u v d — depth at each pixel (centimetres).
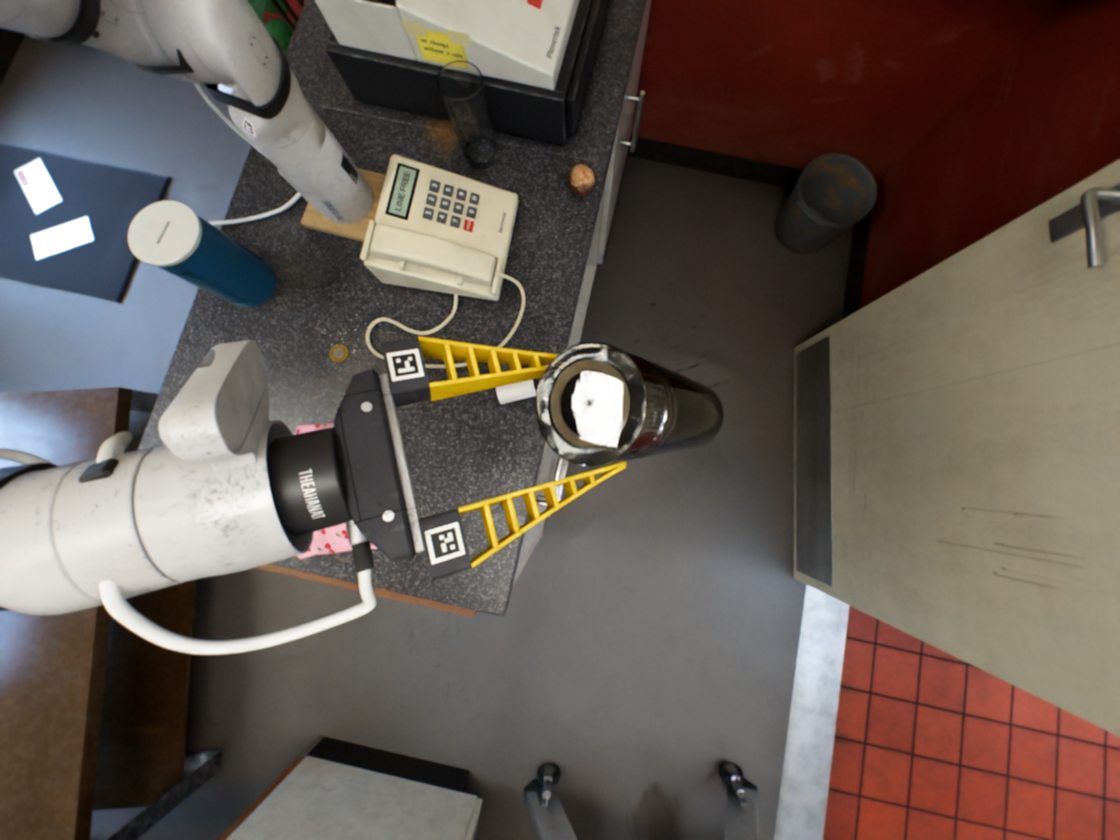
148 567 19.4
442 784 135.2
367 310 71.9
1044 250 76.3
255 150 76.1
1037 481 74.5
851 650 150.6
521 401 69.8
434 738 145.1
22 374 162.6
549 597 152.3
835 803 143.3
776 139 155.8
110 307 166.9
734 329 168.1
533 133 75.0
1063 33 99.9
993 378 84.0
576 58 73.9
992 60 116.7
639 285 170.5
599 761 144.5
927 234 131.0
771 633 151.2
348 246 73.6
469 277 66.5
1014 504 78.1
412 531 24.6
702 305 169.5
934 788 144.3
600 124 77.6
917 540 99.4
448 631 150.2
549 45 64.7
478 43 62.2
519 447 68.6
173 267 57.6
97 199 173.1
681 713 147.0
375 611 151.0
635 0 81.7
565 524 156.2
